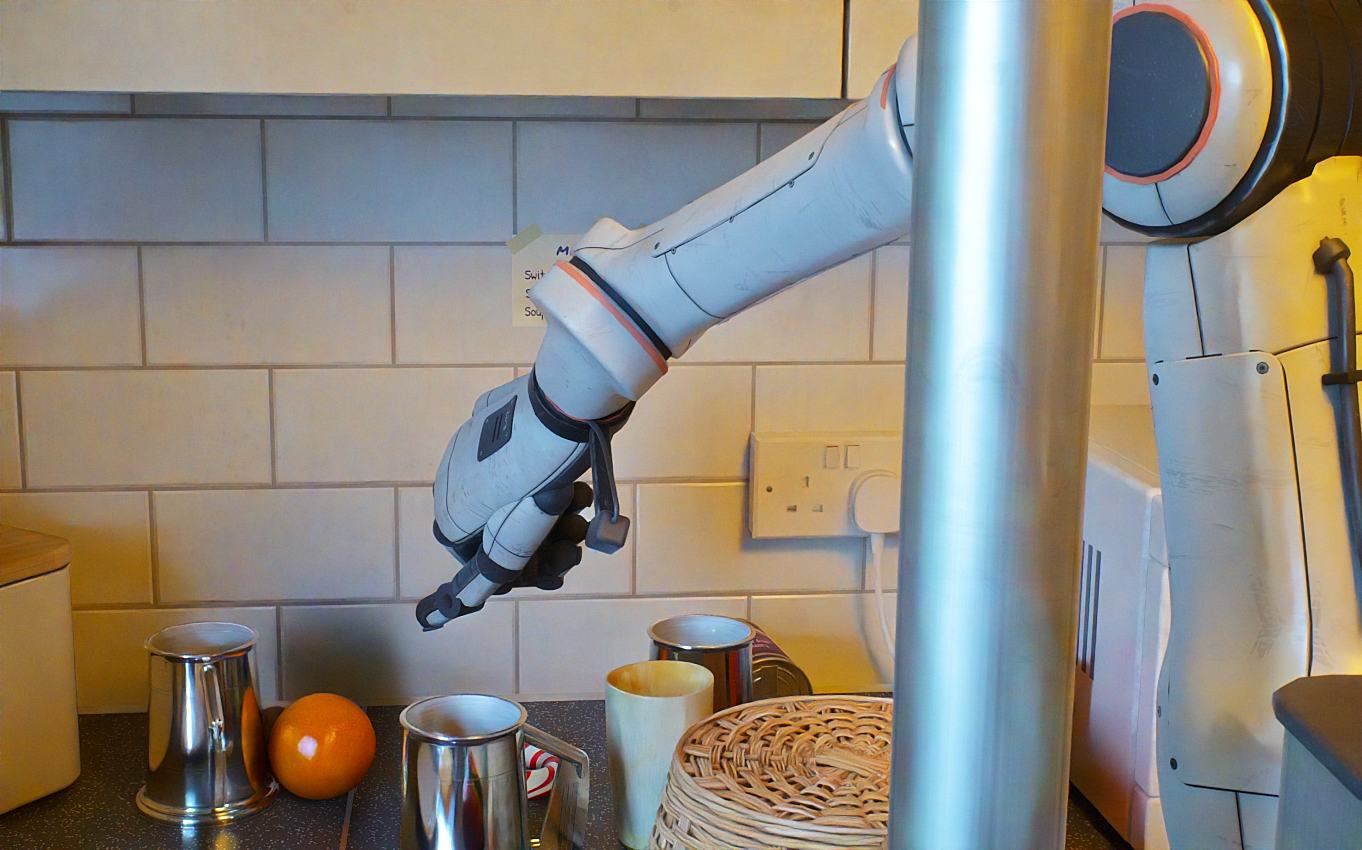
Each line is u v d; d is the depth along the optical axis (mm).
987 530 478
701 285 879
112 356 1413
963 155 464
